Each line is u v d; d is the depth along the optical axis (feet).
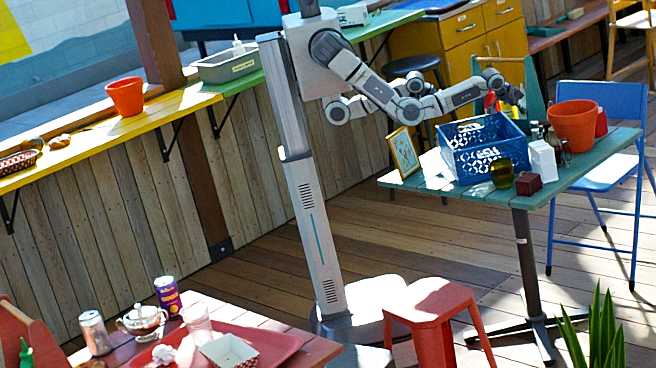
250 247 16.538
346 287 12.341
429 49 17.587
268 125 16.675
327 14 10.490
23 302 13.890
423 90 11.460
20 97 31.957
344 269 14.883
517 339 11.832
